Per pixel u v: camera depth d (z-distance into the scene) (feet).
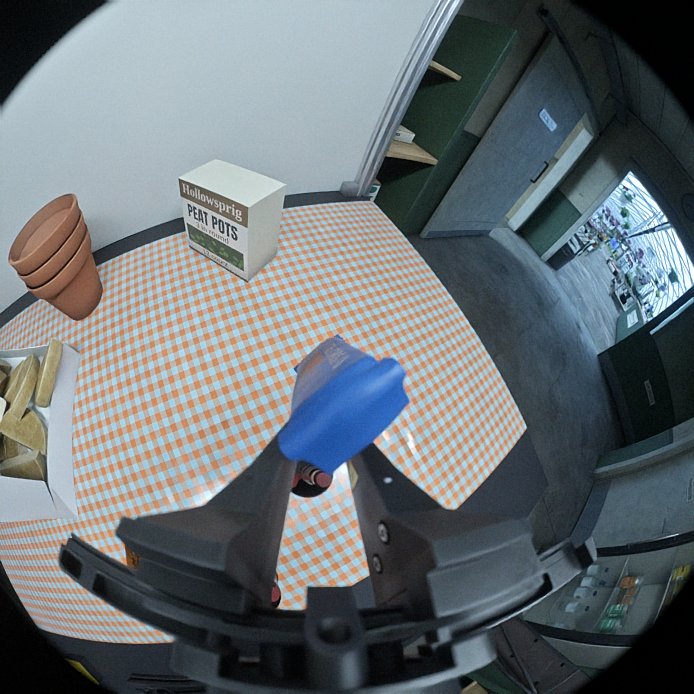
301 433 0.215
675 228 2.473
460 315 1.863
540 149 4.242
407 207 3.323
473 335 1.814
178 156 1.125
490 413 1.554
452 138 2.206
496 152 4.118
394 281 1.809
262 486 0.213
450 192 5.185
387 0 0.444
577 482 4.676
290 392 1.274
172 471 0.933
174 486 0.905
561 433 5.211
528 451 1.515
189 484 0.935
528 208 8.541
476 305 6.092
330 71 1.009
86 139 0.547
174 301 1.292
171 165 1.151
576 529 3.836
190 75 0.649
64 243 0.620
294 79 0.993
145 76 0.476
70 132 0.413
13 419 0.480
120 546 0.636
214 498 0.185
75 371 0.898
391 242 2.010
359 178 2.089
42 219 0.564
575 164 5.661
